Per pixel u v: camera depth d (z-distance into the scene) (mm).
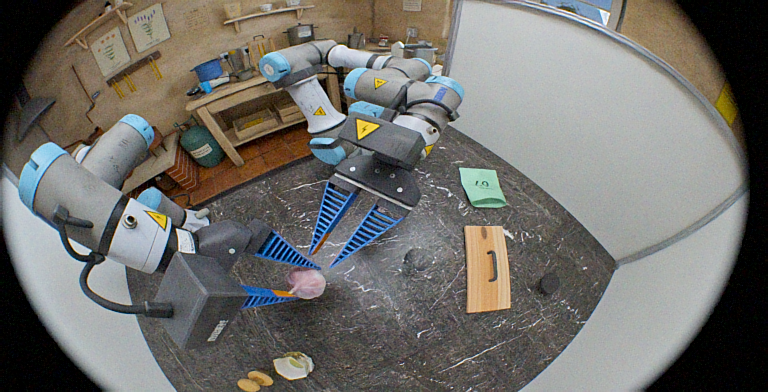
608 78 223
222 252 143
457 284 394
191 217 427
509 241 458
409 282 404
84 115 538
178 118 1335
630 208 296
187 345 50
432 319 341
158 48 724
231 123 1749
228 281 92
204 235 139
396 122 248
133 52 585
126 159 126
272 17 1092
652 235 223
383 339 313
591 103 303
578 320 264
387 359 278
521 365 217
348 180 264
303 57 323
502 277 380
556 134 441
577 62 267
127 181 956
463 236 476
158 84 972
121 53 496
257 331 304
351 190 253
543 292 327
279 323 326
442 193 565
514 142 585
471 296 357
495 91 531
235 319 316
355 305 368
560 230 465
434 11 1039
